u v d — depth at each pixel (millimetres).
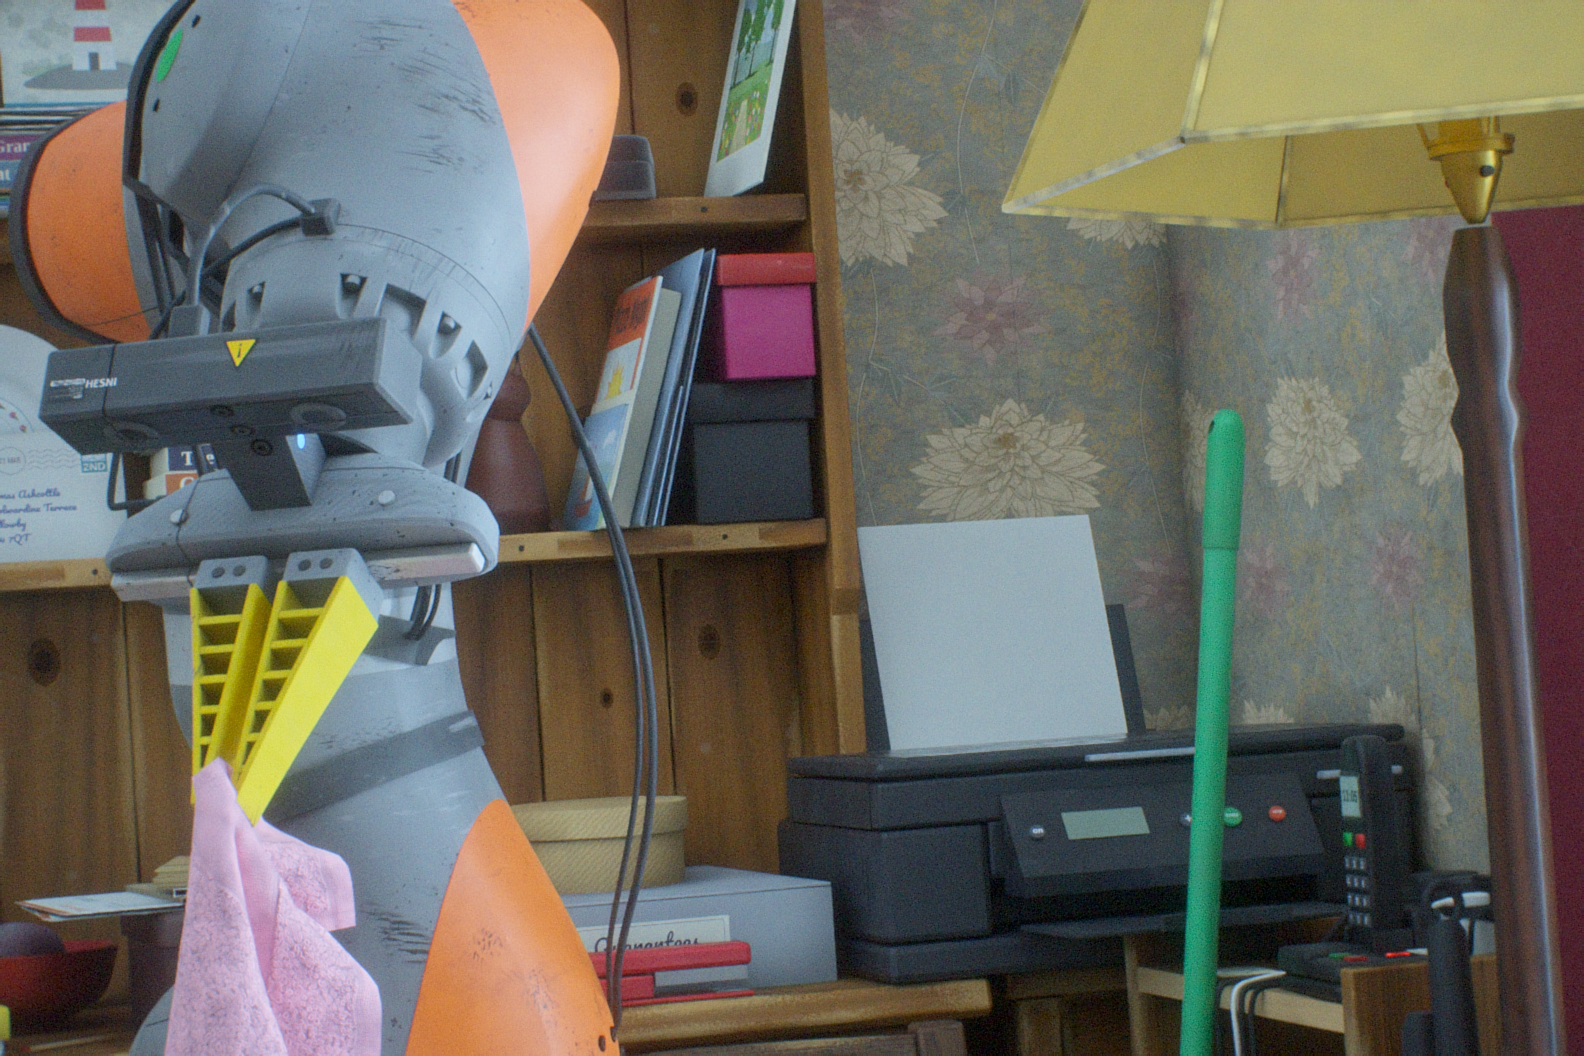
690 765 3140
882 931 2744
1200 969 2600
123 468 3026
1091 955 2776
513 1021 1689
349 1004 1178
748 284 3008
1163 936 2769
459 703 1745
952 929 2748
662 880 2887
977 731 3105
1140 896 2916
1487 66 1642
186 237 1520
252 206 1303
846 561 3044
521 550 2984
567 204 1333
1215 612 2618
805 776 2987
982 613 3146
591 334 3136
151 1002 2689
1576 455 2232
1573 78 1630
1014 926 2836
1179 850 2759
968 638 3134
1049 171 1841
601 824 2854
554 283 3130
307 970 1172
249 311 1272
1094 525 3290
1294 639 3090
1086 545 3192
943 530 3165
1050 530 3189
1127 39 1797
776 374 3015
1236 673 3217
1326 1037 2799
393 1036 1679
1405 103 1645
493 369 1294
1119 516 3297
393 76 1297
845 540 3045
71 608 3009
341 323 1186
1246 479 3172
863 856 2782
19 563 2879
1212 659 2615
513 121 1313
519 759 3101
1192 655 3308
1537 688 1817
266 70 1295
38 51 2989
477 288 1283
